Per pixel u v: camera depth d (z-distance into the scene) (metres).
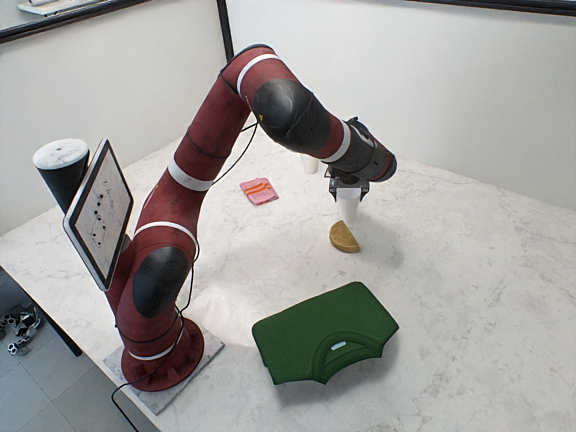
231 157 1.755
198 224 1.430
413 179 1.544
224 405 0.935
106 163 0.750
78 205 0.620
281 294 1.168
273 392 0.951
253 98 0.703
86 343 1.089
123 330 0.863
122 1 1.456
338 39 1.554
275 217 1.430
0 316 2.059
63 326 1.136
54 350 1.923
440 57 1.349
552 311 1.065
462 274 1.179
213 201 1.526
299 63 1.739
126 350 0.969
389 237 1.315
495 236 1.286
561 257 1.202
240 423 0.902
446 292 1.134
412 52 1.399
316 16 1.560
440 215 1.379
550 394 0.905
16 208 1.462
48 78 1.387
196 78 1.874
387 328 0.936
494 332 1.030
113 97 1.593
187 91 1.861
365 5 1.413
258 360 1.015
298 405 0.924
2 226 1.448
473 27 1.237
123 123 1.668
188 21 1.731
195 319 1.123
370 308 0.983
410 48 1.396
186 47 1.770
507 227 1.313
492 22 1.198
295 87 0.670
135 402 0.956
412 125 1.557
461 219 1.356
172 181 0.884
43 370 1.848
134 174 1.705
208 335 1.065
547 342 1.000
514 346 0.998
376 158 0.879
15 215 1.468
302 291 1.171
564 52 1.129
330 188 1.266
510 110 1.302
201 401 0.946
